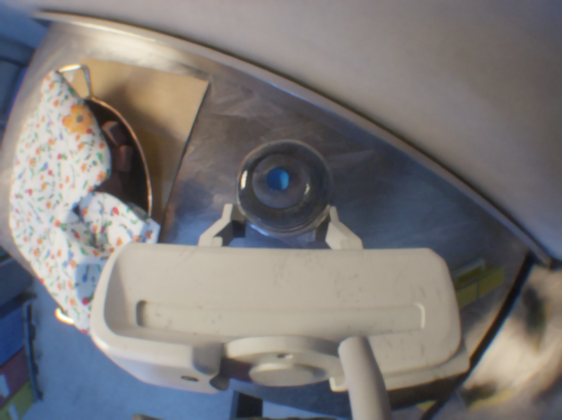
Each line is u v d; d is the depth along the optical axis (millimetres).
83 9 222
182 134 309
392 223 337
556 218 188
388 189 331
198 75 304
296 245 337
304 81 264
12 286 1053
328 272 146
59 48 283
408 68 147
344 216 334
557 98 75
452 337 115
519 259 355
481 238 346
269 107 313
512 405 244
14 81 874
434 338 115
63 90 228
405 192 332
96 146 253
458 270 343
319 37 163
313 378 132
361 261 151
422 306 130
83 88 293
